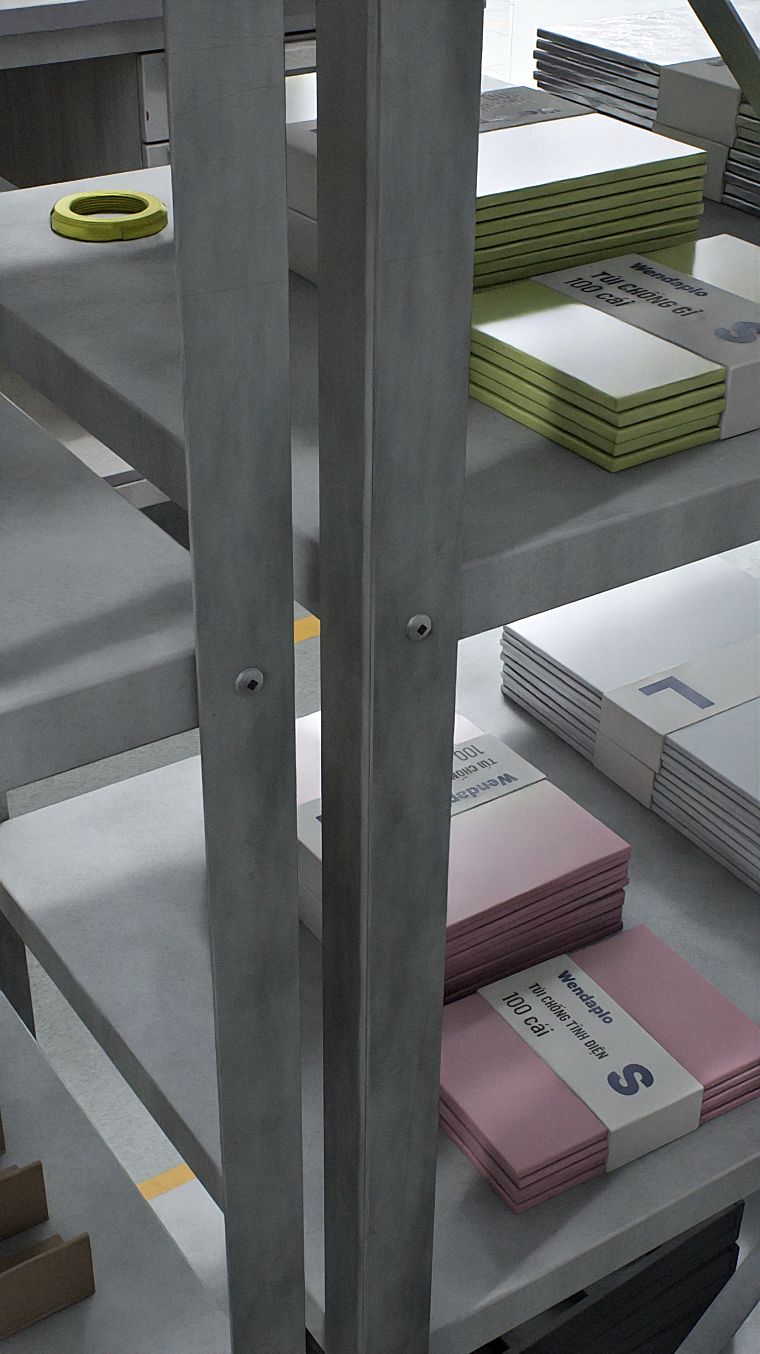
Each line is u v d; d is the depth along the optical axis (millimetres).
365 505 564
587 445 669
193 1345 806
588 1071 914
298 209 823
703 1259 1240
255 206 485
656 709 1149
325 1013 709
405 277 524
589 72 1000
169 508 2669
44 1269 801
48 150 2326
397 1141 721
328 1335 814
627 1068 915
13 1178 838
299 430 690
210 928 605
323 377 563
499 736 1229
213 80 461
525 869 1008
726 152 930
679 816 1132
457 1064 918
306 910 1046
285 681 571
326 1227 776
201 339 495
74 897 1074
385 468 554
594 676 1184
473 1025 942
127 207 918
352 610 592
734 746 1116
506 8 5726
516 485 651
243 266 492
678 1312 1247
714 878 1099
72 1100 933
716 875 1101
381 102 493
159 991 1005
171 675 549
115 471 2269
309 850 1020
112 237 879
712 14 539
